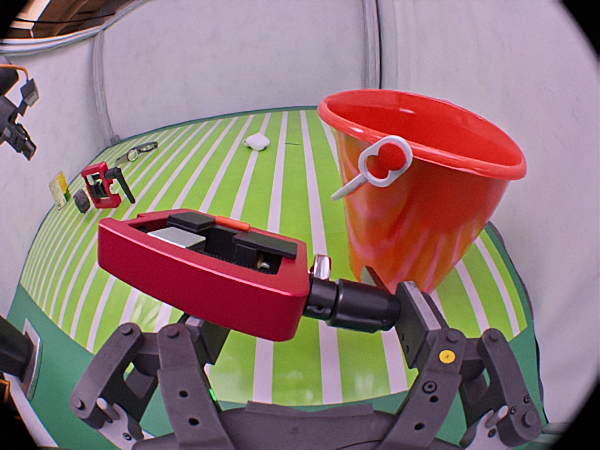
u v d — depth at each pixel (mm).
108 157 675
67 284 231
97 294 227
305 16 584
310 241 289
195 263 74
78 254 287
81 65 417
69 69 335
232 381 164
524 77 110
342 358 177
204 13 544
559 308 74
